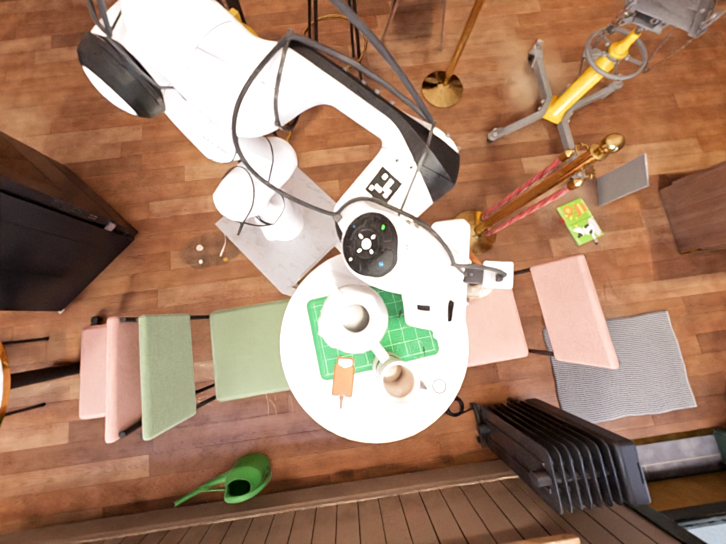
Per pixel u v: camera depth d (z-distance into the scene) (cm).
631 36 135.7
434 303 35.8
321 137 192.1
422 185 30.2
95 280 174.3
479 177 187.6
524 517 117.5
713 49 206.2
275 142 65.0
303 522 131.4
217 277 175.0
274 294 173.4
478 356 123.2
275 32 206.7
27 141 190.4
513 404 155.4
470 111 196.2
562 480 102.8
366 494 143.7
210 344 168.0
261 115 30.5
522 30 208.1
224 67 27.6
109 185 185.2
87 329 124.6
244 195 64.1
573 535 102.2
